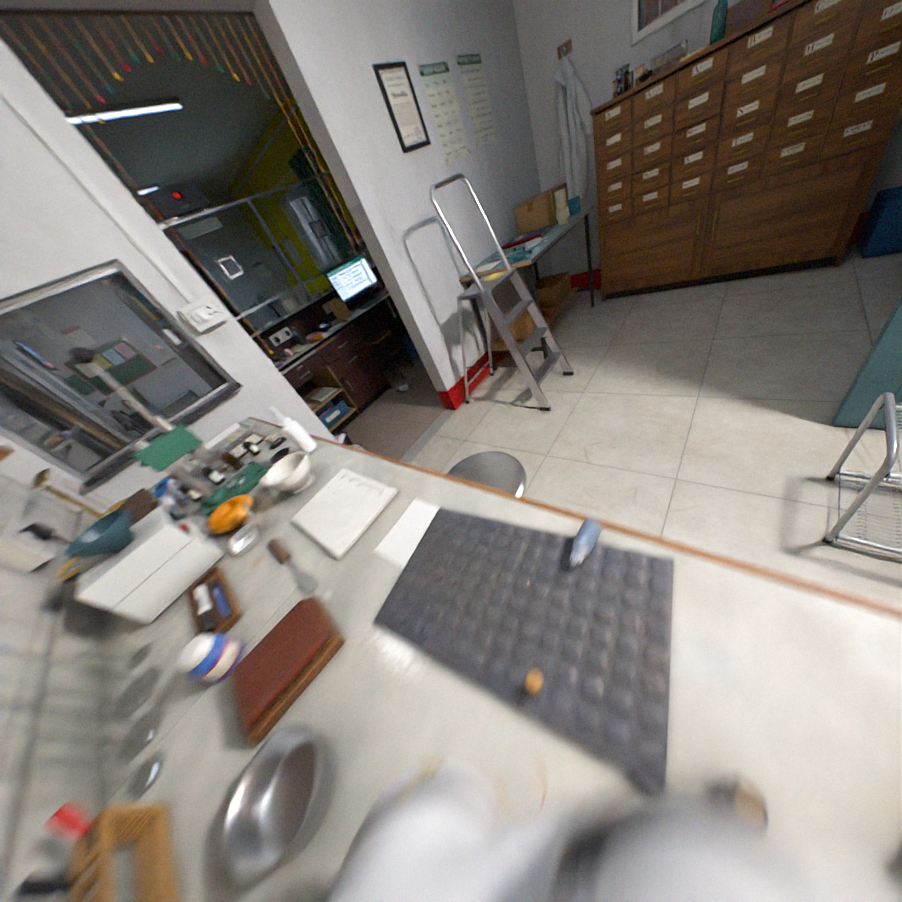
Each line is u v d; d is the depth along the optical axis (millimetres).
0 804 309
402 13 1531
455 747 271
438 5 1675
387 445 2378
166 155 3413
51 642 505
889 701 203
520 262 1835
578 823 70
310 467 691
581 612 307
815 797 188
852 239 2000
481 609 346
